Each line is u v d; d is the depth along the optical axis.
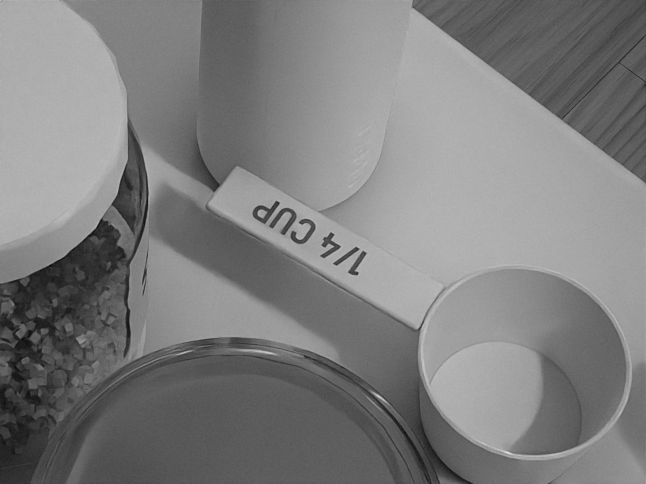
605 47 1.775
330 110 0.497
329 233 0.505
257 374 0.376
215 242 0.543
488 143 0.562
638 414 0.520
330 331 0.530
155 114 0.564
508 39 1.777
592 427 0.503
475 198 0.553
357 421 0.371
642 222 0.550
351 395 0.374
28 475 0.507
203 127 0.537
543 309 0.512
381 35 0.477
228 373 0.376
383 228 0.547
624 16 1.794
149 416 0.371
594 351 0.505
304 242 0.503
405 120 0.565
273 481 0.365
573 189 0.555
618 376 0.492
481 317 0.517
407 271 0.500
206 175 0.554
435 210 0.550
